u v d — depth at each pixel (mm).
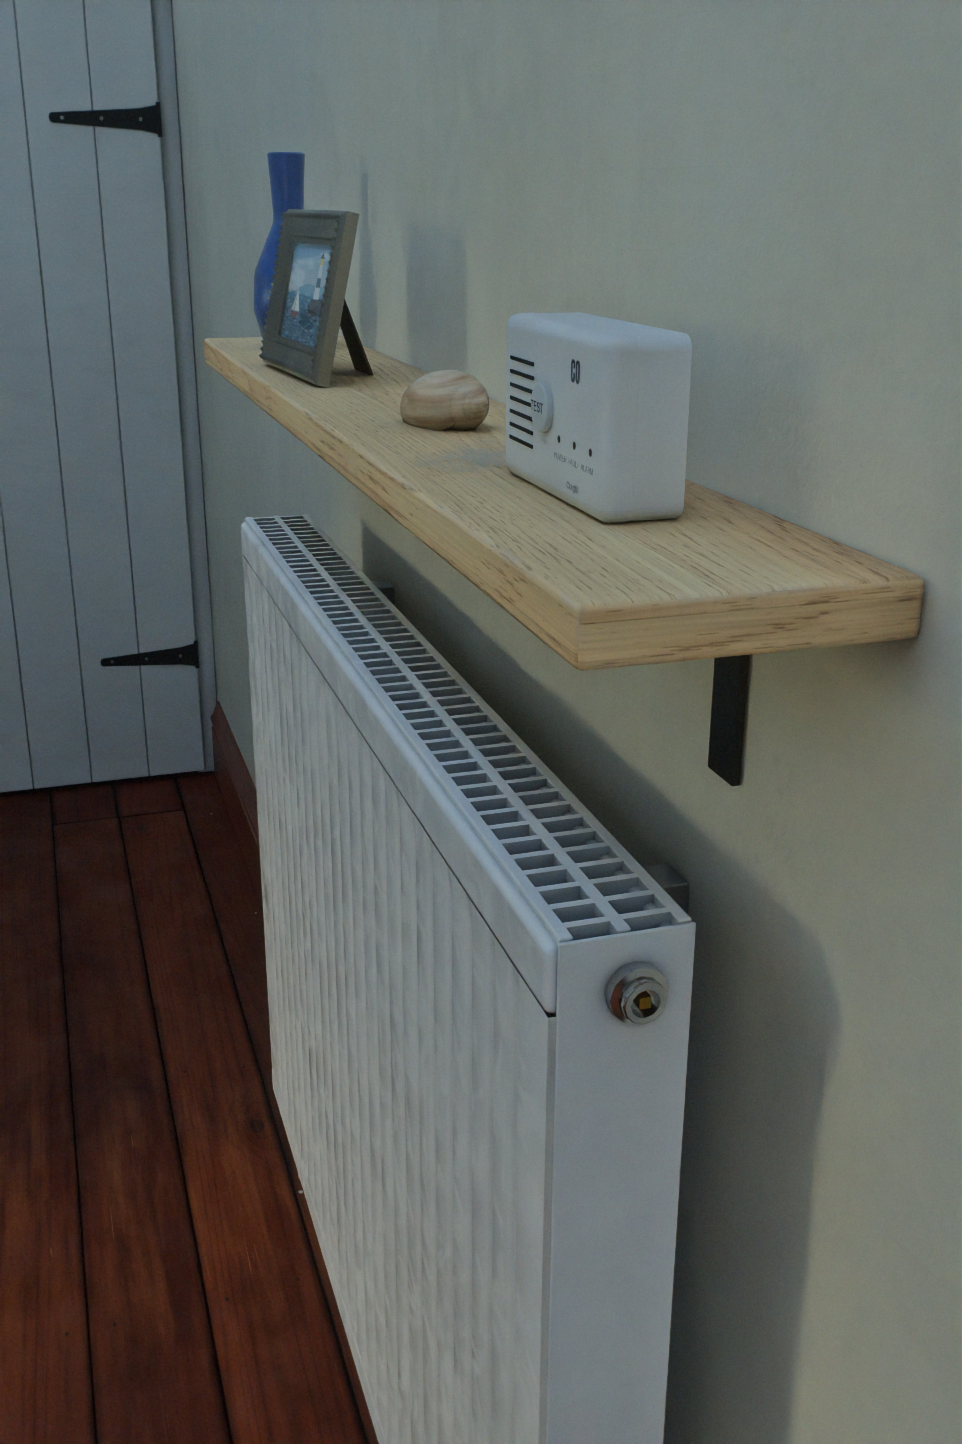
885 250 471
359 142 1148
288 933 1234
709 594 443
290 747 1112
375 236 1129
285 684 1103
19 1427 1241
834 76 489
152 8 2212
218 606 2454
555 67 731
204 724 2629
